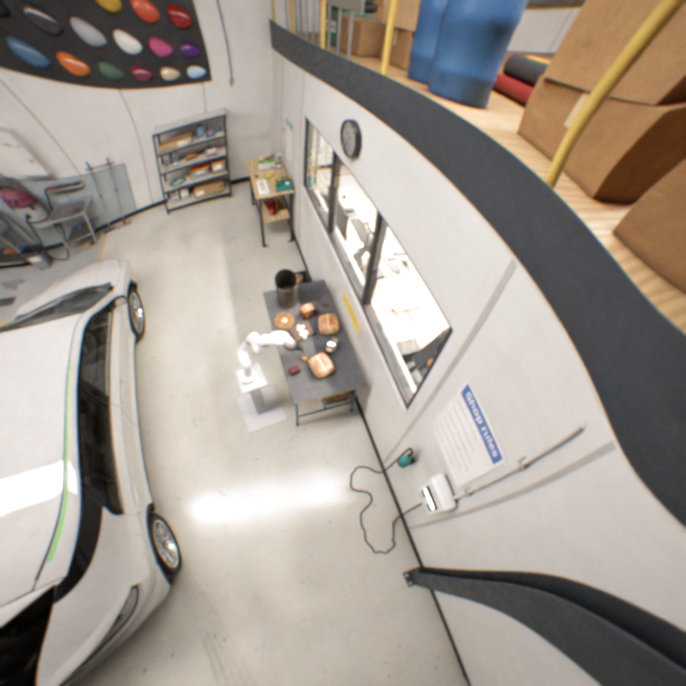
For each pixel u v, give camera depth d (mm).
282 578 2627
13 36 3014
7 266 4432
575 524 885
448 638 2305
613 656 730
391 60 2103
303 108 2900
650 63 837
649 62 839
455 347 1594
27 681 1394
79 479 1661
